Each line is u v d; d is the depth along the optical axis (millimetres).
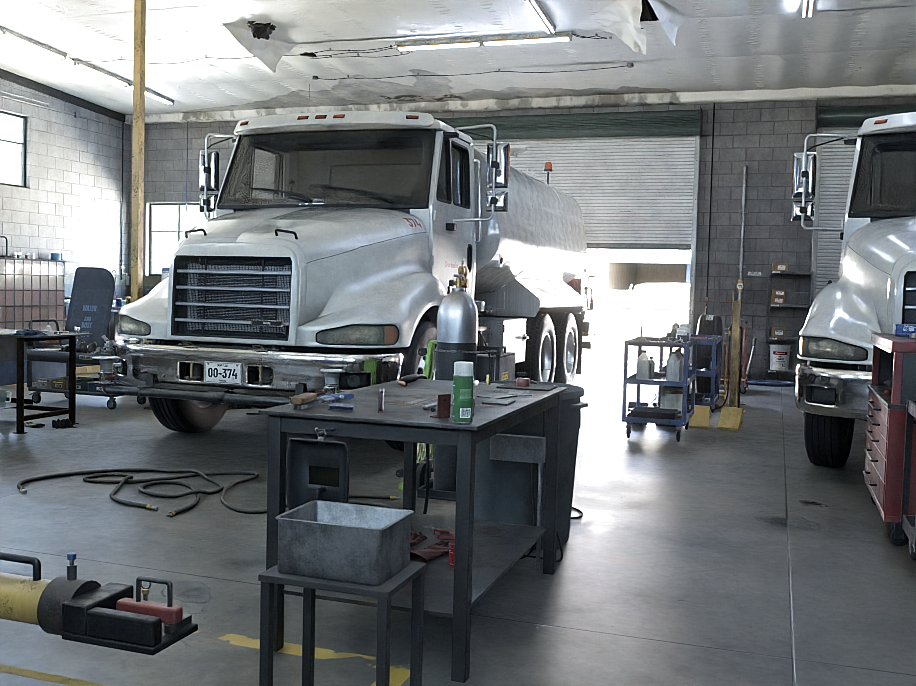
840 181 14229
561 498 4803
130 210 18382
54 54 13937
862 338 6367
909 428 4802
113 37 13226
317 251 6846
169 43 13466
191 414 8016
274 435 3325
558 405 4326
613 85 14551
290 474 3193
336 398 3601
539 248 10606
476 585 3490
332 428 3238
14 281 11524
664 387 9051
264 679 2698
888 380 5874
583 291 13785
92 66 14703
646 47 12661
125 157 18221
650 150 15110
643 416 8557
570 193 15562
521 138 15549
